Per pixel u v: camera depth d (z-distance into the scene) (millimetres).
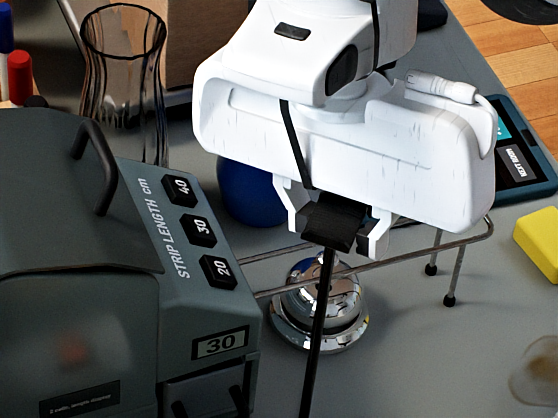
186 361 1138
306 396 1128
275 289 1216
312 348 1088
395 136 929
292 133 958
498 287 1342
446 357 1286
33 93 1394
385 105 924
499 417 1249
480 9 2795
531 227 1357
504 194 1403
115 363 1106
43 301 1027
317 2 880
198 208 1188
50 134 1096
